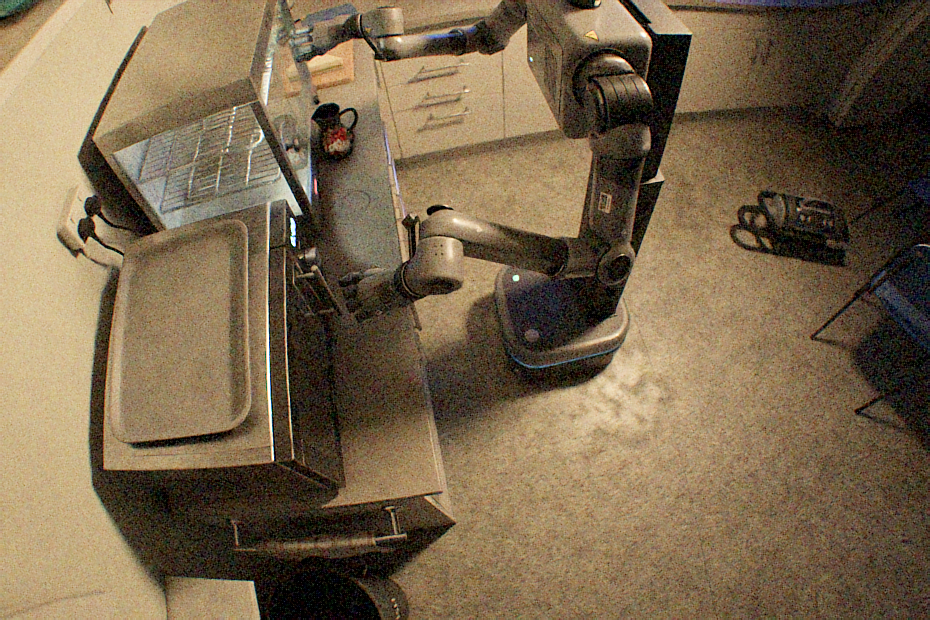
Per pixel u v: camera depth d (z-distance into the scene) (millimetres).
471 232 783
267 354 758
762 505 1487
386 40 1062
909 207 1983
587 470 1704
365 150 1379
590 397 1851
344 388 1022
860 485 1432
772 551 1377
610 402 1829
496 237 805
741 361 1827
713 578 1377
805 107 2512
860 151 2363
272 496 909
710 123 2555
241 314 795
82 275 816
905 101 2284
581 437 1773
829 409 1623
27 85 657
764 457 1591
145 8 1136
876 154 2338
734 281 2024
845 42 1988
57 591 532
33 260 657
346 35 1082
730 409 1730
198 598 750
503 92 2169
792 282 1974
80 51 822
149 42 1003
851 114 2324
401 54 1091
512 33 1196
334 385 1006
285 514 937
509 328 1772
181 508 897
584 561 1520
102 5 901
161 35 1008
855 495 1417
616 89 727
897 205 2115
